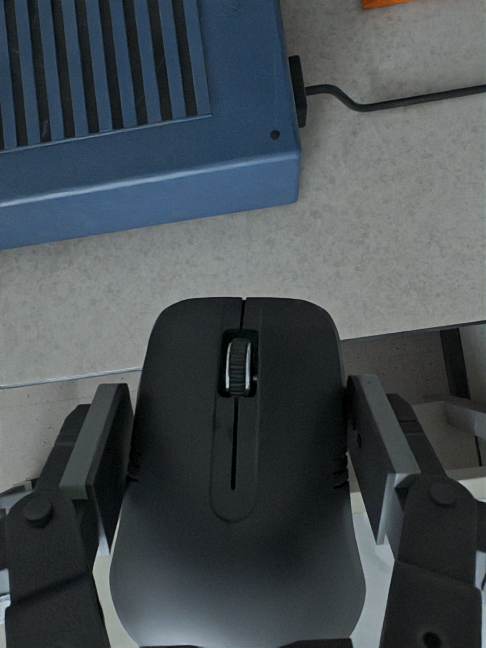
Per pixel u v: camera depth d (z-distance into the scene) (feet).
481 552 0.282
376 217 1.262
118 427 0.390
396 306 1.241
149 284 1.302
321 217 1.274
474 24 1.276
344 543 0.377
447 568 0.256
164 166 0.972
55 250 1.332
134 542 0.384
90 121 0.992
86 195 1.006
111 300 1.308
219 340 0.431
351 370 4.133
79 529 0.286
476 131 1.255
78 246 1.327
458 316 1.225
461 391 3.868
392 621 0.217
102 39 0.999
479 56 1.269
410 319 1.235
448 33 1.281
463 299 1.227
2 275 1.340
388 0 1.280
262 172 1.010
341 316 1.251
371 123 1.281
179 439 0.392
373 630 1.186
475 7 1.279
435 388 4.061
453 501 0.288
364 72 1.293
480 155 1.250
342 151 1.282
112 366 1.294
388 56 1.290
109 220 1.182
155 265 1.304
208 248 1.295
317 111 1.296
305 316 0.456
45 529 0.283
